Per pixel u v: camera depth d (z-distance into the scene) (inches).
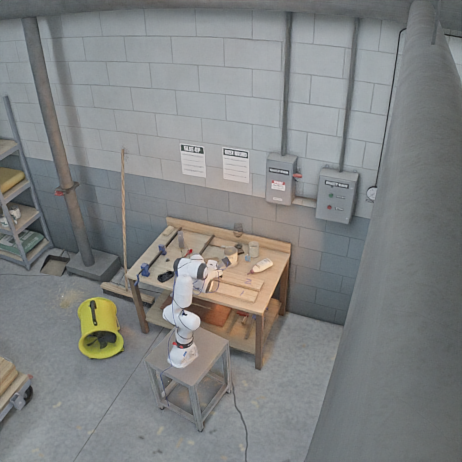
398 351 7.99
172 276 129.45
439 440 6.11
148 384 131.47
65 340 145.51
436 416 6.49
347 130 107.50
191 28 105.62
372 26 89.61
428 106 18.83
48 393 127.26
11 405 111.86
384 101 99.25
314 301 148.33
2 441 112.11
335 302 144.95
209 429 118.81
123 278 172.31
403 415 6.69
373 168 111.03
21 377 116.87
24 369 134.46
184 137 127.52
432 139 15.61
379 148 107.05
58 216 174.58
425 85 21.78
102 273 165.46
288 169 115.43
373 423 6.92
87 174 152.69
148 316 146.00
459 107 19.06
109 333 135.00
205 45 107.28
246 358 139.85
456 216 11.10
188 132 125.92
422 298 8.86
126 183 147.98
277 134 115.74
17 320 152.71
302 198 123.27
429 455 5.95
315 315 152.32
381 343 8.45
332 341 144.81
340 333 147.59
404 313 8.77
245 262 134.92
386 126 102.29
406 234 11.20
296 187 123.69
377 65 94.65
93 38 117.35
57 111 139.74
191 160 131.67
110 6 97.36
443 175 13.12
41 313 155.99
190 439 116.13
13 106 146.18
